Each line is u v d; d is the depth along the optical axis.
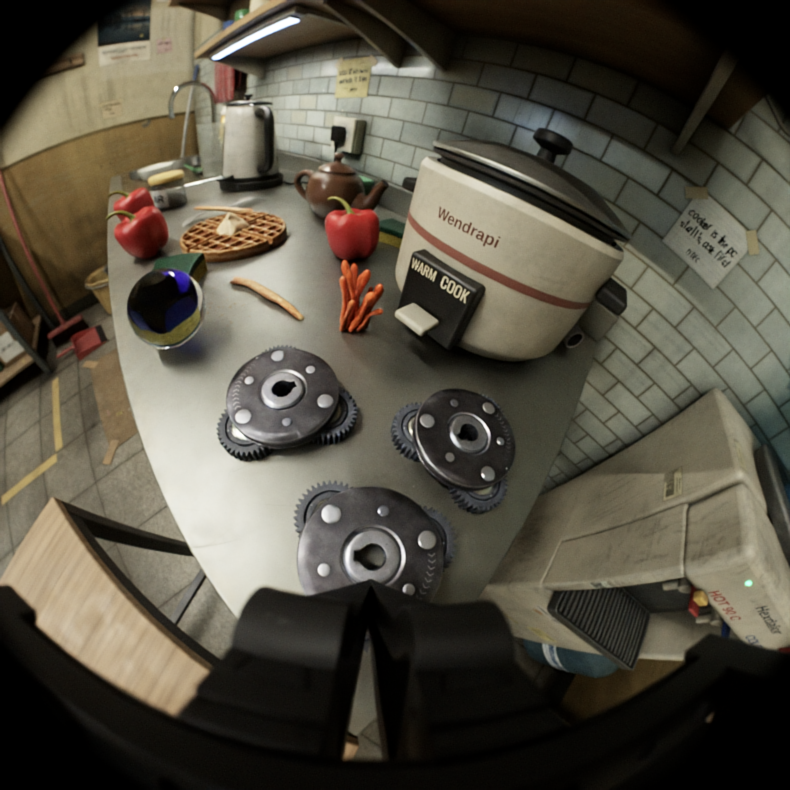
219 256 0.293
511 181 0.146
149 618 0.151
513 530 0.181
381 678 0.052
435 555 0.140
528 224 0.156
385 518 0.148
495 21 0.164
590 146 0.251
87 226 0.860
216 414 0.182
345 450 0.192
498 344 0.243
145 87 0.581
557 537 0.431
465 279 0.202
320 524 0.137
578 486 0.508
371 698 0.098
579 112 0.228
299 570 0.120
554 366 0.318
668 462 0.286
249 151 0.440
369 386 0.232
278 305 0.270
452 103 0.331
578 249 0.159
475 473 0.178
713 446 0.212
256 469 0.167
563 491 0.556
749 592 0.094
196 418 0.176
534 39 0.176
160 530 0.688
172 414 0.171
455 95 0.318
